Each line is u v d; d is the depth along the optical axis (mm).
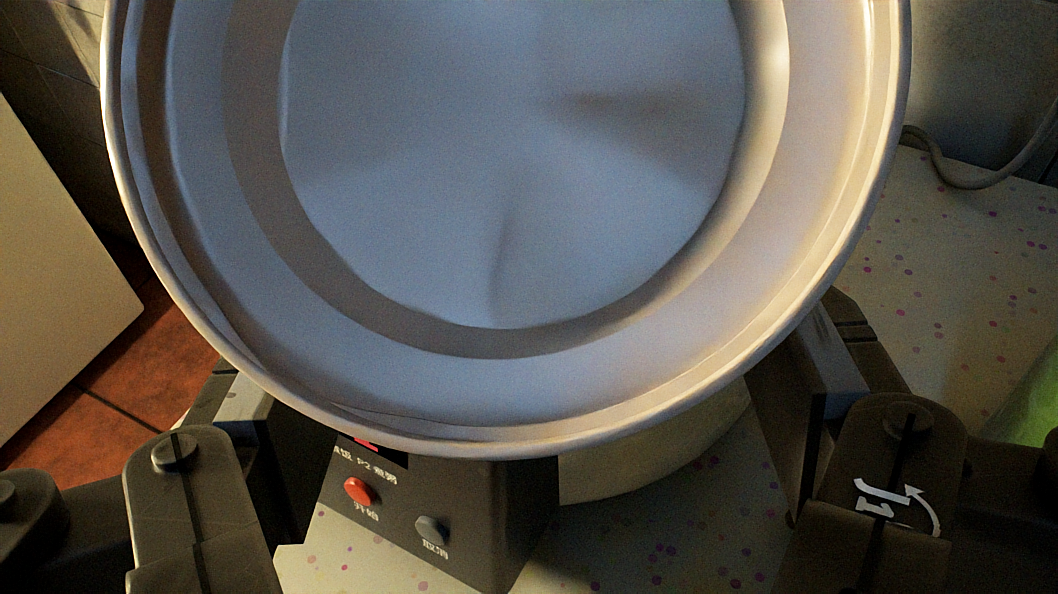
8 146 1194
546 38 90
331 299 85
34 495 91
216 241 86
